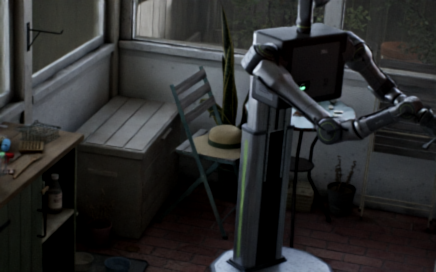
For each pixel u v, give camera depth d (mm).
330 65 4087
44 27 5084
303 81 4022
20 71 4719
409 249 5375
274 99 3993
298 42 3938
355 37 4195
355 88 5649
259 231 4440
